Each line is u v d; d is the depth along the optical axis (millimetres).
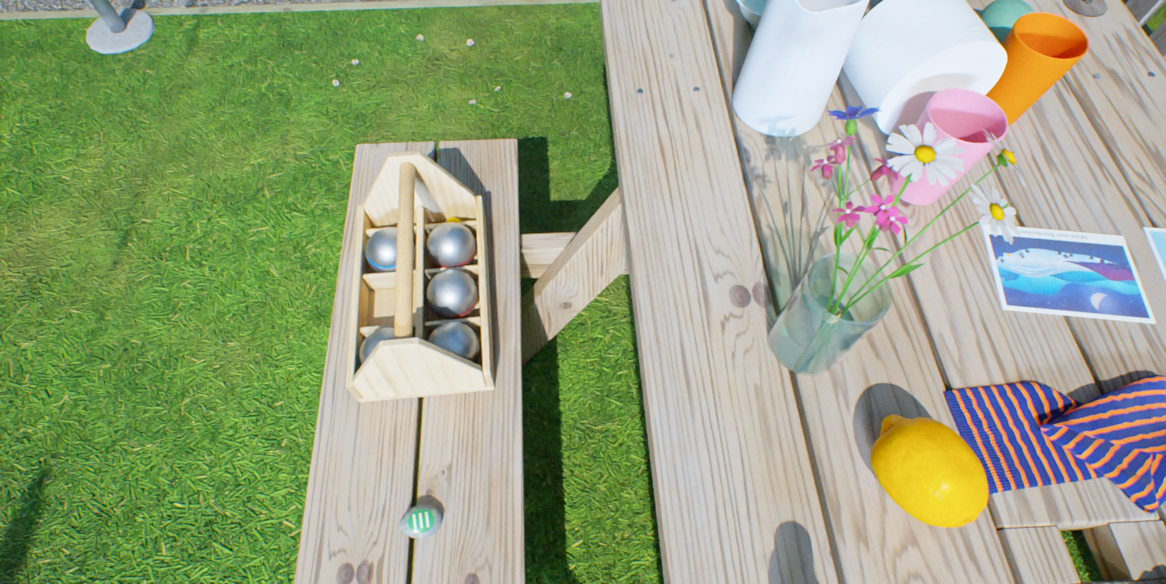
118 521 1216
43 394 1338
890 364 599
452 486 819
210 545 1196
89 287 1457
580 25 1903
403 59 1830
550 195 1596
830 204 690
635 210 685
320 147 1669
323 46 1855
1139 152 727
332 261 1499
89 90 1766
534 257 1056
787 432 568
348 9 1934
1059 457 555
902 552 519
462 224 957
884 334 615
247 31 1885
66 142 1674
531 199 1589
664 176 707
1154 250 661
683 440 564
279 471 1263
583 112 1732
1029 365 599
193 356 1381
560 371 1367
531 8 1939
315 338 1403
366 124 1708
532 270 1092
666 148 727
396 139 1683
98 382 1352
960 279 645
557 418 1317
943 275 647
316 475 826
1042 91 691
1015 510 536
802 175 709
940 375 596
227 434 1298
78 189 1599
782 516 533
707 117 751
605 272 1043
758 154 723
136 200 1583
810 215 682
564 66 1818
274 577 1169
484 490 817
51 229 1540
